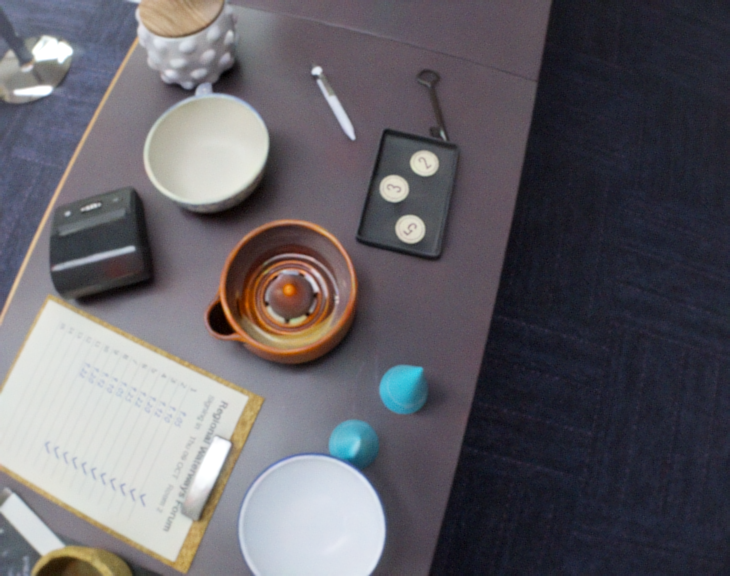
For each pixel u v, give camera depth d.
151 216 0.761
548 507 1.531
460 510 1.521
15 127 1.804
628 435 1.597
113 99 0.814
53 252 0.675
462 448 1.570
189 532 0.645
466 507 1.524
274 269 0.708
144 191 0.772
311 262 0.716
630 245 1.773
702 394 1.641
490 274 0.759
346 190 0.784
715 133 1.926
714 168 1.880
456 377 0.717
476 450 1.570
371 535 0.628
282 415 0.694
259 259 0.707
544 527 1.514
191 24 0.709
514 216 1.780
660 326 1.698
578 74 1.960
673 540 1.511
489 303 0.747
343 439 0.614
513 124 0.829
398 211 0.775
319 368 0.713
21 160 1.767
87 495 0.649
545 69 1.958
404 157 0.800
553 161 1.846
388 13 0.880
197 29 0.710
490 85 0.848
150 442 0.672
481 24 0.883
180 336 0.716
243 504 0.603
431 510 0.669
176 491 0.657
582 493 1.545
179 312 0.725
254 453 0.680
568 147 1.866
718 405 1.633
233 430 0.683
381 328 0.731
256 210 0.770
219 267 0.745
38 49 1.858
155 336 0.715
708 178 1.866
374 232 0.765
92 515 0.642
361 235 0.763
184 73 0.772
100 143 0.791
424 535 0.660
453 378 0.717
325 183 0.786
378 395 0.707
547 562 1.486
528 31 0.885
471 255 0.765
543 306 1.699
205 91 0.758
